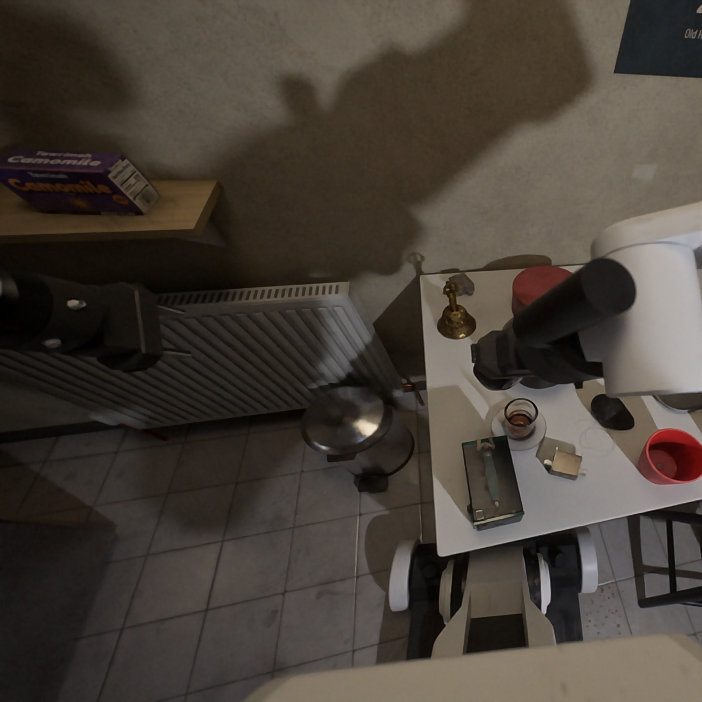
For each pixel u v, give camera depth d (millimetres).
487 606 600
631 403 790
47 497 1176
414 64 575
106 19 469
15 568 861
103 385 945
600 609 1158
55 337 359
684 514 1089
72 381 907
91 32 476
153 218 584
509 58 593
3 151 564
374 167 701
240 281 868
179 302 789
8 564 850
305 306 855
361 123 631
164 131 584
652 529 1317
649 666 152
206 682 968
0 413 1112
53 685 900
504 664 153
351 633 1058
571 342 262
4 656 821
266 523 1199
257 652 1013
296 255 837
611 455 715
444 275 961
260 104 579
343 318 909
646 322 203
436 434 702
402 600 984
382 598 1114
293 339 941
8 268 334
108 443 1291
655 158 808
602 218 927
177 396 1054
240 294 820
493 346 370
